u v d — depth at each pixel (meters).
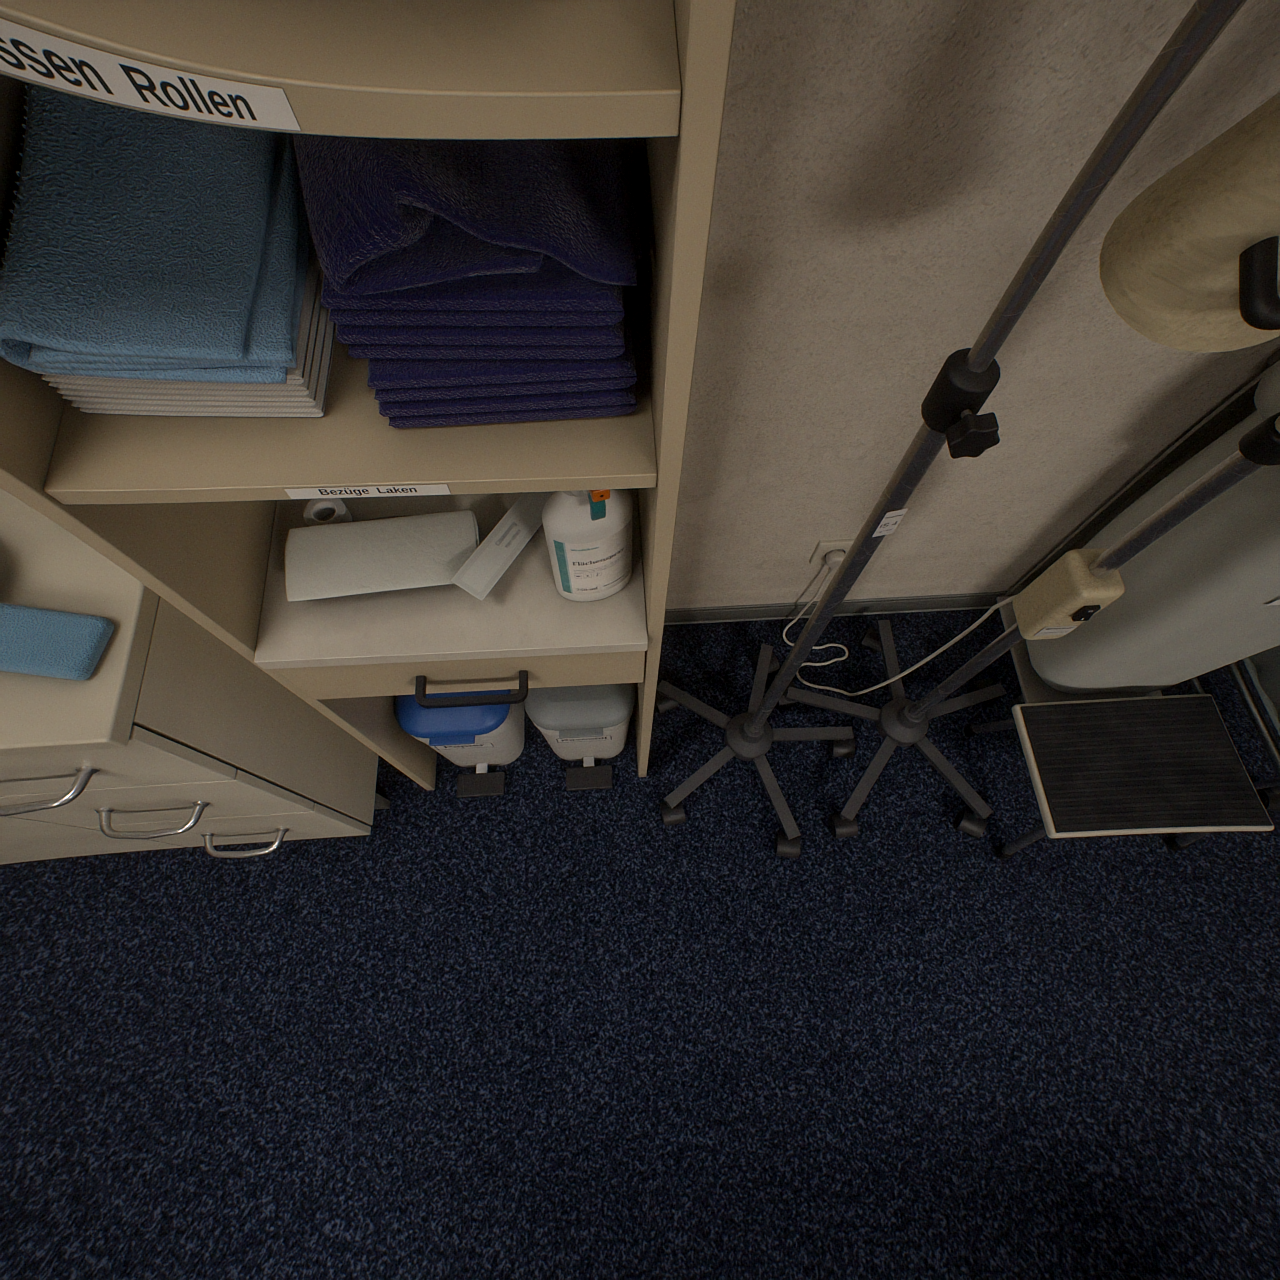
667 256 0.402
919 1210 1.305
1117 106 0.722
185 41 0.306
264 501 0.858
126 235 0.531
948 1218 1.303
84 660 0.724
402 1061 1.372
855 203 0.767
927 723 1.511
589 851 1.515
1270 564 1.027
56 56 0.308
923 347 0.960
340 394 0.574
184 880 1.486
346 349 0.591
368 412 0.568
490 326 0.487
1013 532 1.432
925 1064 1.383
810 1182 1.313
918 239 0.812
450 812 1.542
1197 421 1.153
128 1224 1.299
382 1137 1.329
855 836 1.536
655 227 0.468
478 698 0.890
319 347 0.563
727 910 1.477
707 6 0.284
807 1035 1.397
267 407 0.555
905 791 1.573
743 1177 1.313
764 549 1.429
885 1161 1.327
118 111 0.564
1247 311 0.448
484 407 0.545
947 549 1.480
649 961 1.439
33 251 0.509
